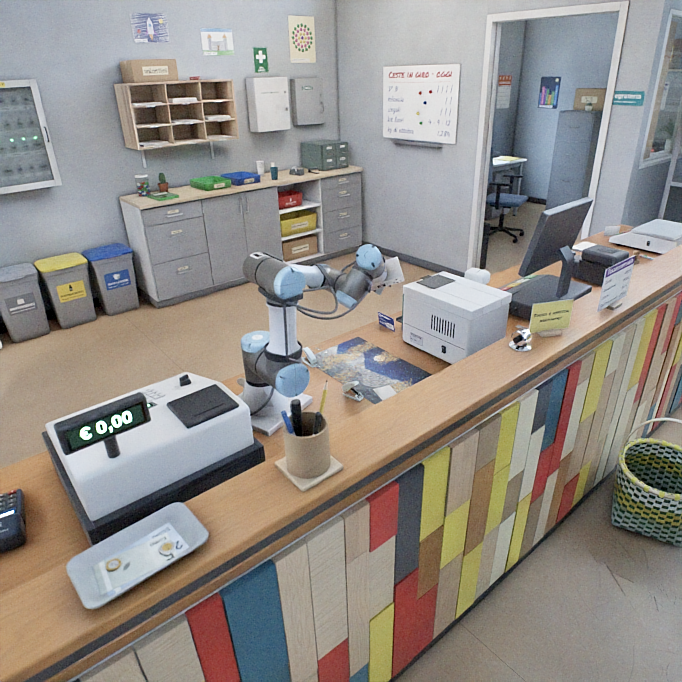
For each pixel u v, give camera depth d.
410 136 4.710
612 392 2.001
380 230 5.452
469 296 1.572
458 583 1.661
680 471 2.260
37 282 3.824
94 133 3.994
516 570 1.995
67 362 3.590
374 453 1.019
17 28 3.448
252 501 0.912
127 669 0.862
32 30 3.507
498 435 1.459
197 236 4.333
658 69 3.119
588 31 6.197
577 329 1.476
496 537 1.735
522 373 1.274
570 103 6.657
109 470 0.929
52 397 3.192
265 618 1.055
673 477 2.300
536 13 3.478
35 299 3.847
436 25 4.135
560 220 1.788
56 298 3.944
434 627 1.665
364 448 1.034
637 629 1.756
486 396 1.192
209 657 0.988
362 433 1.077
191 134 4.480
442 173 4.576
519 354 1.356
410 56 4.436
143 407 0.947
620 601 1.855
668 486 2.326
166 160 4.426
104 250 4.155
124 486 0.960
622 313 1.580
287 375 1.213
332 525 1.098
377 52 4.708
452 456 1.326
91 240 4.259
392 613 1.428
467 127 4.223
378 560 1.280
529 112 7.136
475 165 4.281
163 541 0.829
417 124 4.602
